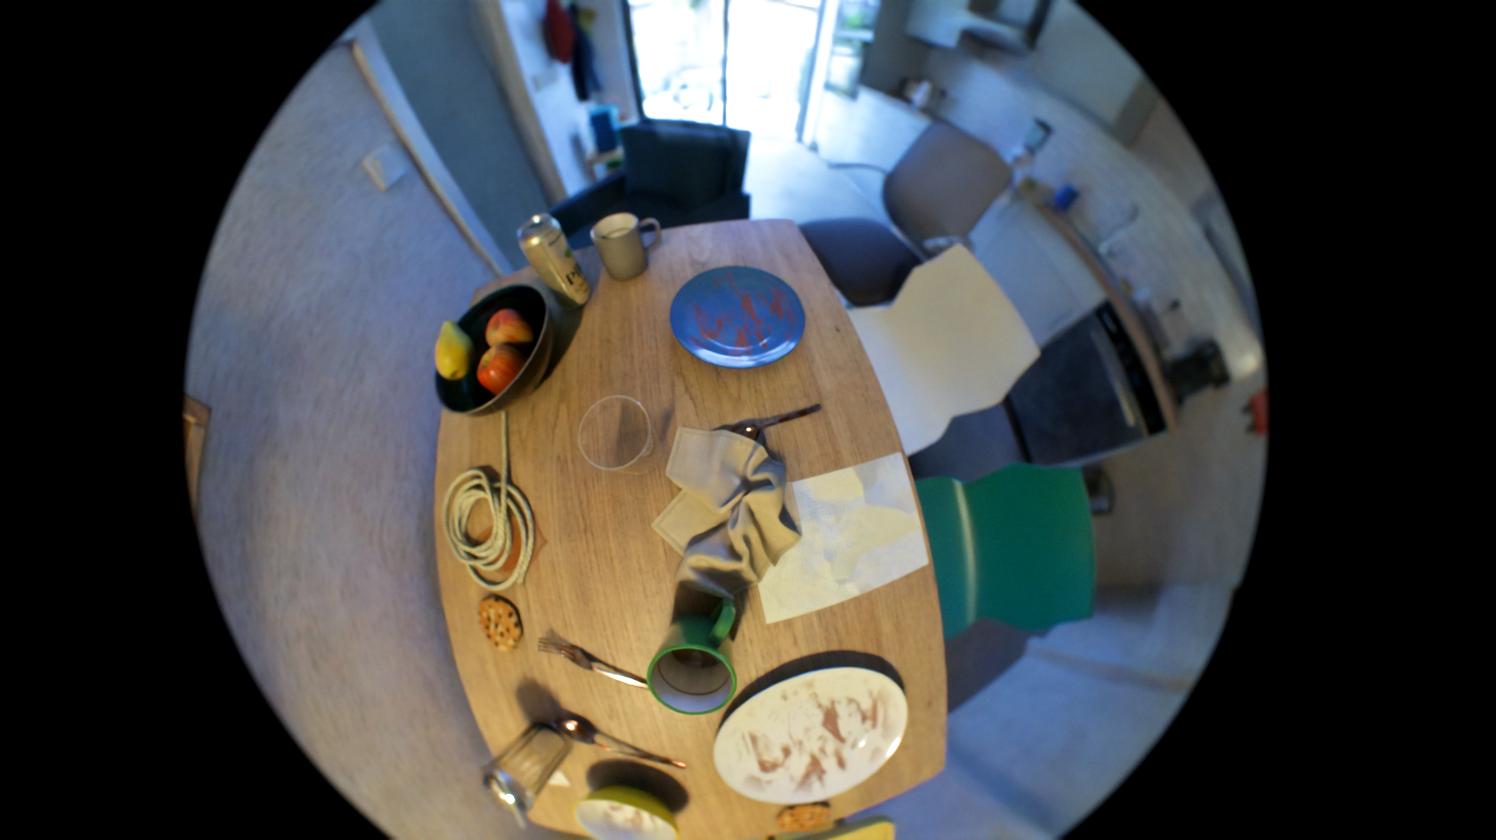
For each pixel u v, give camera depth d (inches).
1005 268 36.42
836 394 14.98
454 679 8.36
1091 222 20.54
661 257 18.62
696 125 29.96
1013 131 26.18
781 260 18.60
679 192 36.37
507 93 19.12
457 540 10.90
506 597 10.74
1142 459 19.22
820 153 86.01
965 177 22.26
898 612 10.89
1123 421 17.98
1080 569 9.60
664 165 33.29
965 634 31.49
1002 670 26.87
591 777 6.76
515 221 41.95
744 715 8.66
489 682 8.54
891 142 49.63
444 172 12.06
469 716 7.45
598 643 10.35
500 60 13.23
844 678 9.31
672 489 13.19
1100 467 30.60
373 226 7.28
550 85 25.74
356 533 6.45
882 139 51.89
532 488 12.94
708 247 19.00
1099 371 21.90
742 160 33.46
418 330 13.22
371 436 8.87
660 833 4.48
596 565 11.78
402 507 10.30
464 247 17.61
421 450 12.97
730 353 15.31
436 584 10.96
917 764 6.65
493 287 18.31
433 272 14.17
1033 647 25.91
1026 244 29.56
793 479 13.40
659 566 11.91
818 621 10.97
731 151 31.16
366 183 5.33
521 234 10.99
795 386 15.10
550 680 9.25
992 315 18.43
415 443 12.50
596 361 15.55
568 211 38.70
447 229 14.85
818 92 63.59
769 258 18.64
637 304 17.01
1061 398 30.67
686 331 15.64
